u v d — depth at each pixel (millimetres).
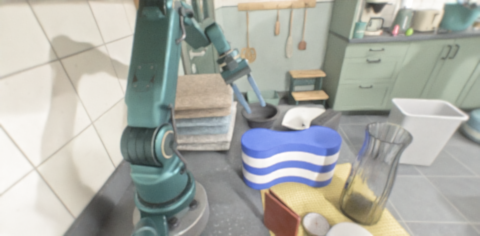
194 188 404
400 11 2034
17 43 304
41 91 333
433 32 2079
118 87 520
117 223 449
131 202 493
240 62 559
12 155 294
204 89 636
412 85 2276
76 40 401
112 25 503
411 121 1596
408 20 2042
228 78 576
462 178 1667
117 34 520
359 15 2430
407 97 2353
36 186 325
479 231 1314
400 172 1741
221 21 2388
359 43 2057
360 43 2057
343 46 2152
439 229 1331
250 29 2559
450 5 2000
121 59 534
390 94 2333
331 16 2452
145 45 333
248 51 2648
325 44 2621
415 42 2037
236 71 568
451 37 1972
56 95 357
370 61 2108
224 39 538
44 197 336
